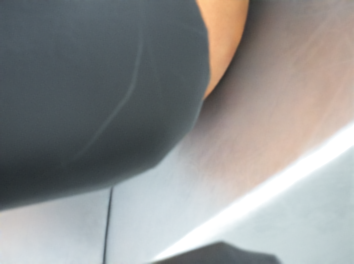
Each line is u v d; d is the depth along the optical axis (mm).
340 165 119
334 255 146
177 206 157
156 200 167
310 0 143
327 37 132
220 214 139
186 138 167
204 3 135
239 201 135
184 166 162
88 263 174
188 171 159
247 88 151
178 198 158
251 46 157
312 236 140
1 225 165
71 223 178
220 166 147
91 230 181
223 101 158
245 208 134
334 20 132
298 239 141
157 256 155
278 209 132
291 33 144
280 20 150
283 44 145
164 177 169
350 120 115
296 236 140
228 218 137
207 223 142
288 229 138
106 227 186
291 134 129
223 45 144
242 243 143
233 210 136
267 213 133
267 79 145
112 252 177
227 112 154
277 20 152
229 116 153
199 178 153
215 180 146
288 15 148
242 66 157
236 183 138
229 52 149
